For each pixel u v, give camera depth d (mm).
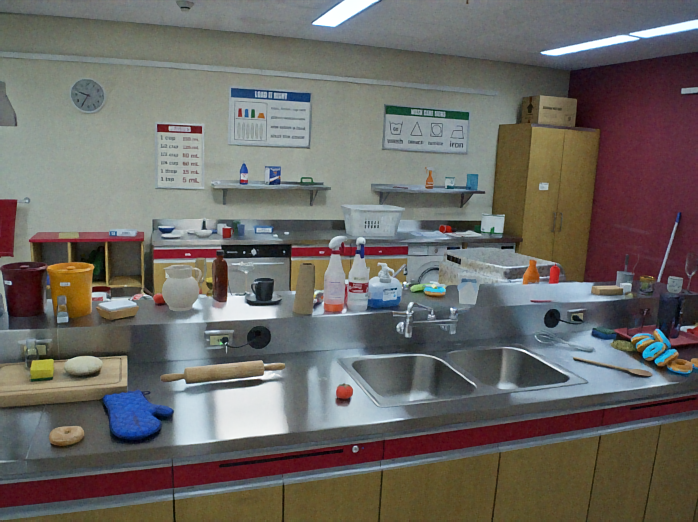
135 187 5230
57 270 2047
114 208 5204
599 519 2163
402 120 5943
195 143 5319
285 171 5658
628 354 2429
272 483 1673
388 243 5486
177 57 5134
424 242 5566
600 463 2103
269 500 1680
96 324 2038
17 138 4832
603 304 2763
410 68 5875
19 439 1502
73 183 5049
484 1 3823
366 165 5920
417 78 5921
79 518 1504
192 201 5421
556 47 5233
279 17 4595
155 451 1516
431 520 1891
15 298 2050
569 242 6200
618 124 5847
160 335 2096
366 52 5694
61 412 1672
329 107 5679
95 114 5002
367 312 2365
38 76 4794
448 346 2442
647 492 2226
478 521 1960
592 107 6193
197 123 5301
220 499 1628
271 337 2239
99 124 5028
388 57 5777
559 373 2207
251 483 1668
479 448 1918
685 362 2249
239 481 1654
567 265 6250
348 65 5660
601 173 6098
